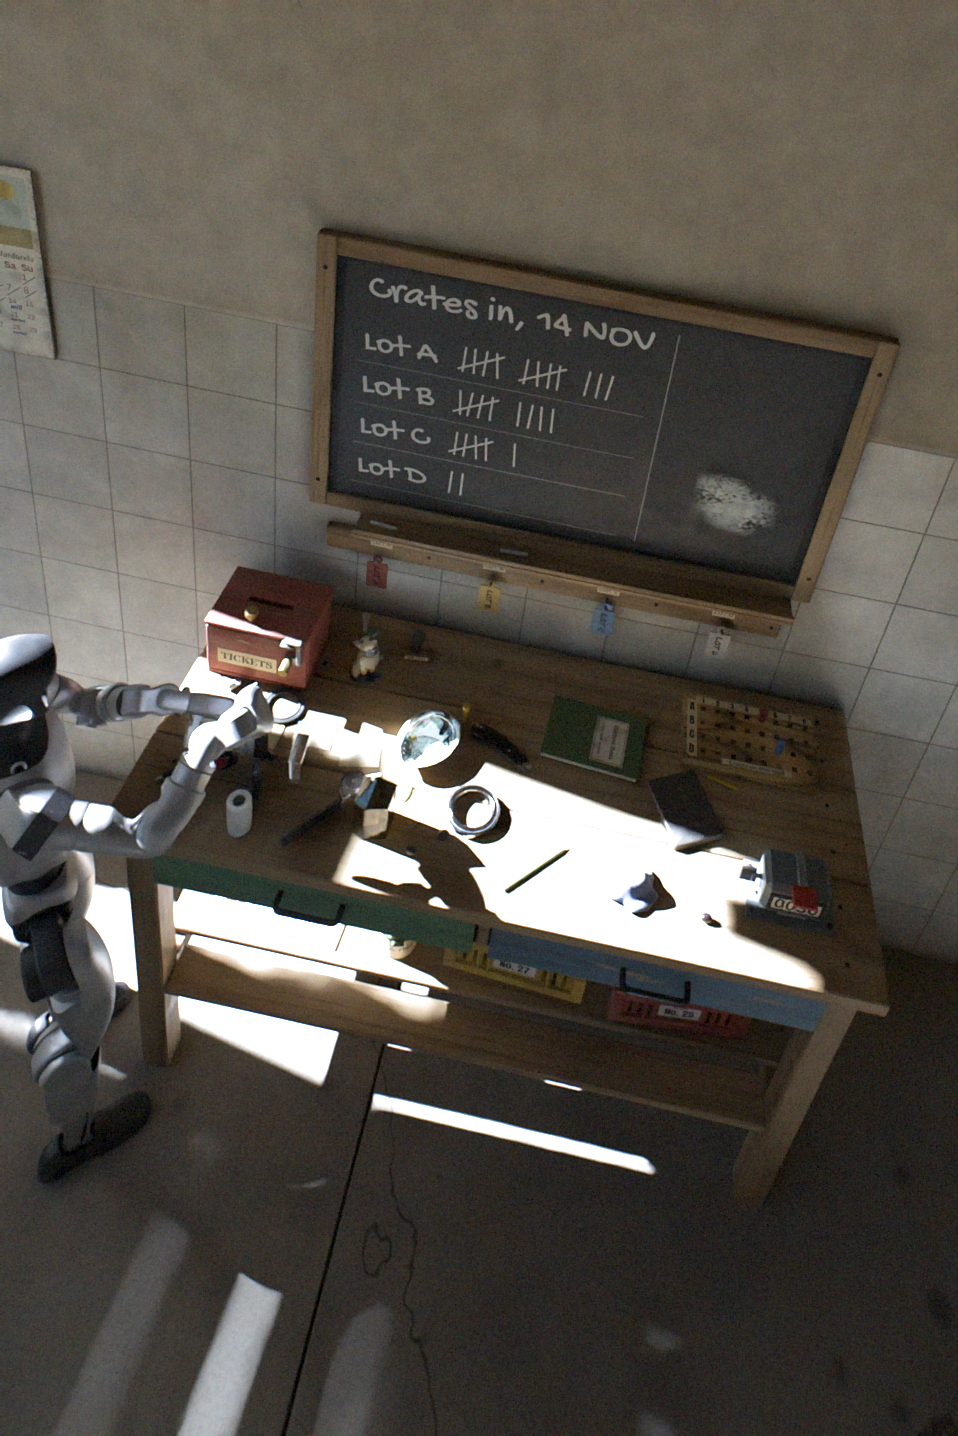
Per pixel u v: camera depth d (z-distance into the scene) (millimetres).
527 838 1825
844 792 2019
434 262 1811
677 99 1659
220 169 1821
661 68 1639
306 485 2122
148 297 1960
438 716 2014
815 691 2206
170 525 2225
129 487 2190
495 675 2152
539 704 2101
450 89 1699
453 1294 1882
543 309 1834
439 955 2115
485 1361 1816
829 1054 1793
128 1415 1705
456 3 1633
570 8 1614
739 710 2129
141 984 1980
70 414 2118
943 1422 1850
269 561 2235
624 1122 2155
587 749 2000
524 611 2206
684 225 1756
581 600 2170
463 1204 1994
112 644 2427
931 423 1869
